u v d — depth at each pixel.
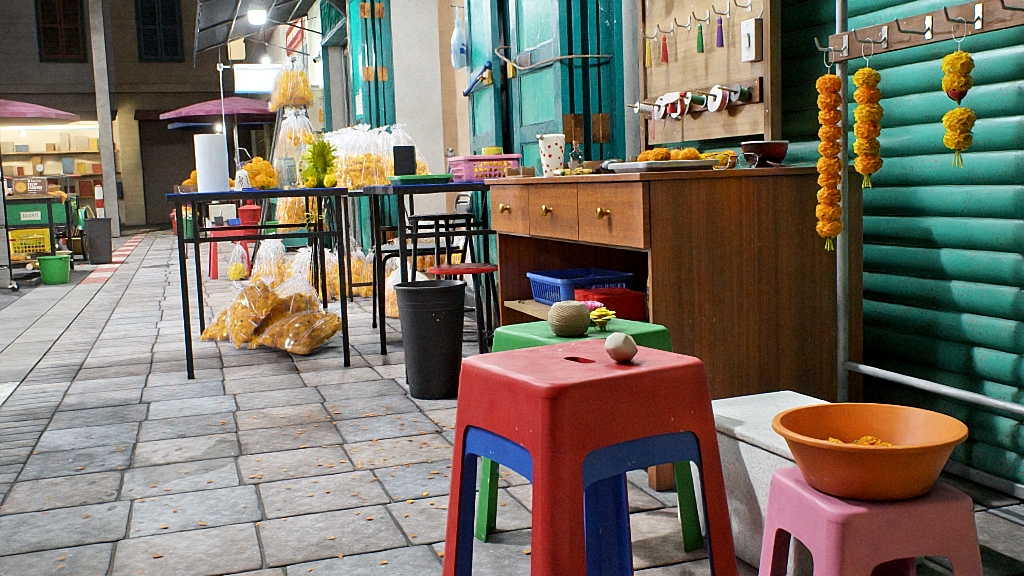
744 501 1.909
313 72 12.492
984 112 2.259
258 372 4.123
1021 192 2.173
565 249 3.510
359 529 2.194
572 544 1.275
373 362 4.254
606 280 3.165
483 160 3.703
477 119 4.973
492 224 3.419
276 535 2.176
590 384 1.293
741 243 2.381
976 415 2.346
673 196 2.313
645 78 3.514
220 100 16.743
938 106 2.387
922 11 2.417
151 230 20.469
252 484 2.572
